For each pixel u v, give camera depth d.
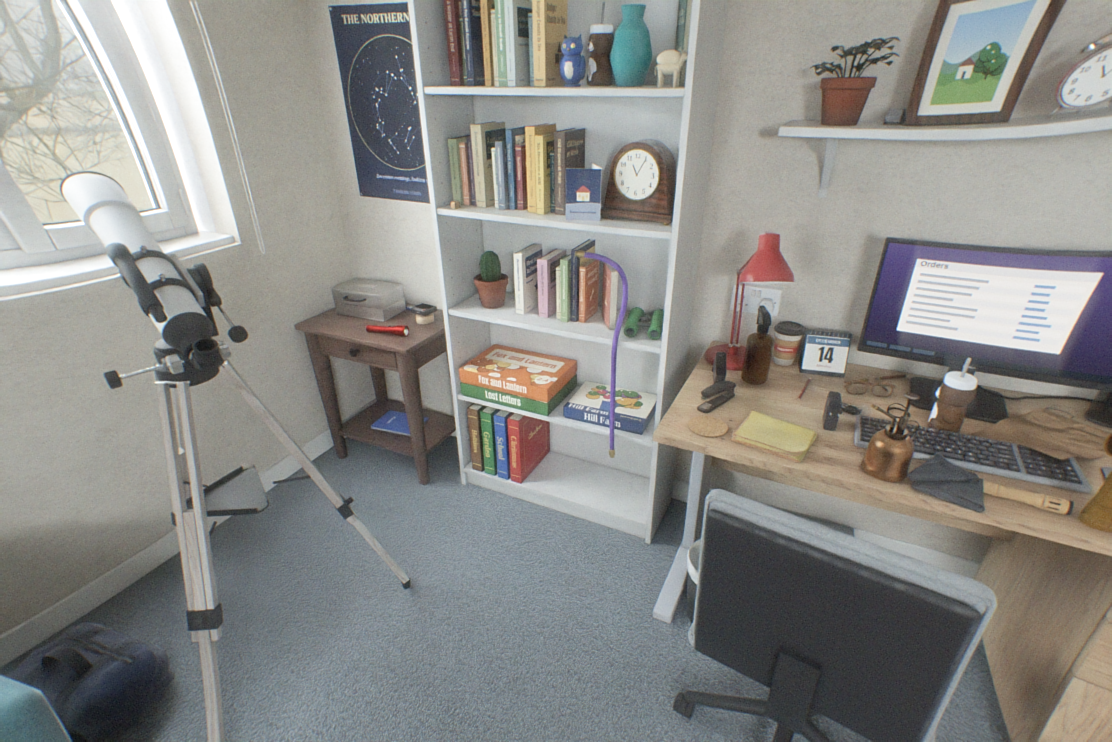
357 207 2.492
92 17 1.817
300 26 2.203
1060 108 1.348
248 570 2.104
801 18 1.559
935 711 1.005
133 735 1.614
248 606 1.964
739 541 1.023
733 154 1.769
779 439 1.480
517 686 1.703
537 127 1.790
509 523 2.300
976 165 1.536
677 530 2.261
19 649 1.845
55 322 1.714
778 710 1.151
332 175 2.470
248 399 1.455
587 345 2.253
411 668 1.756
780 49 1.606
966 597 0.866
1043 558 1.536
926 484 1.323
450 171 1.990
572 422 2.115
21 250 1.768
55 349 1.727
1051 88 1.436
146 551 2.073
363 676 1.735
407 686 1.706
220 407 2.224
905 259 1.553
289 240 2.345
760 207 1.801
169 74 1.946
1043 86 1.439
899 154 1.593
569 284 1.965
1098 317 1.429
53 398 1.748
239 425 2.314
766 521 1.004
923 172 1.588
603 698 1.669
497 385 2.189
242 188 2.123
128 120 1.934
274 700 1.673
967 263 1.495
